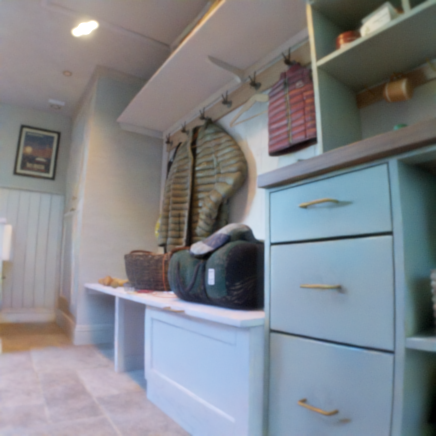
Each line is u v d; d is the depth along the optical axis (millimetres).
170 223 2304
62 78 2840
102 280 2172
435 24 886
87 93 3035
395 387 577
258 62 1909
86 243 2519
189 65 1974
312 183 814
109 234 2640
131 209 2777
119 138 2773
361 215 690
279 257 886
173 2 1990
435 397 662
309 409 702
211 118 2294
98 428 1084
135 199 2808
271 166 1765
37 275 3221
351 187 717
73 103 3331
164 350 1304
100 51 2483
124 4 1987
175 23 2197
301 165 809
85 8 1995
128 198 2771
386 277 627
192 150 2427
